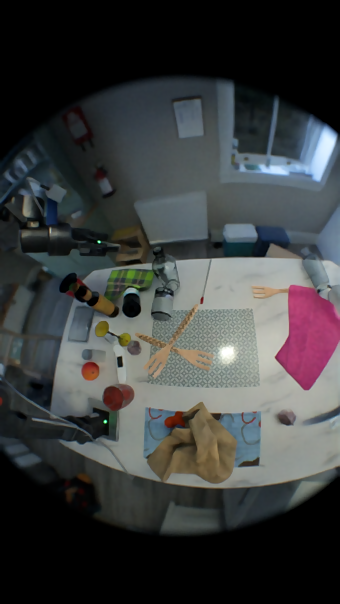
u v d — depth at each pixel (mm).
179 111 577
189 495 741
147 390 439
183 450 299
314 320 431
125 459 339
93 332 563
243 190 1178
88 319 585
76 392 462
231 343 455
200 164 989
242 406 373
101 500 721
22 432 134
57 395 463
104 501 717
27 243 174
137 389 444
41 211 179
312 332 417
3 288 1573
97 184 1119
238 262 591
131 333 534
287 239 1340
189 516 551
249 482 255
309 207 1161
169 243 1949
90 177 1035
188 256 1830
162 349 464
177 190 1248
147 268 656
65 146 692
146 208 1332
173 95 468
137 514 648
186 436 308
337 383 324
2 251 1585
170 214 1411
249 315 483
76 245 247
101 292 647
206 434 315
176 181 1157
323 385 337
